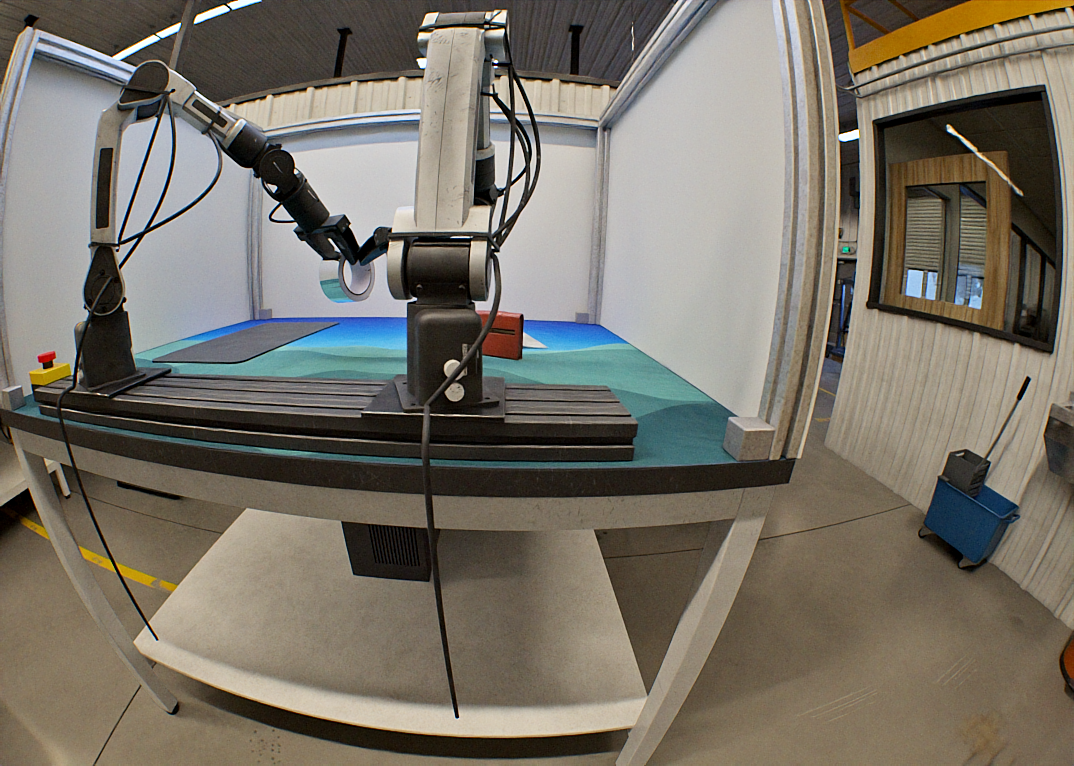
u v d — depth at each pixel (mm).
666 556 1451
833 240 313
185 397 345
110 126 255
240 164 446
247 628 701
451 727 579
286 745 587
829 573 1243
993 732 311
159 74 273
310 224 574
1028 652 465
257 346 774
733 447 380
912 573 1120
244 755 515
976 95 885
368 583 946
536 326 1204
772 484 380
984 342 1198
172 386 378
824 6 2447
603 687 689
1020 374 974
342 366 657
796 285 332
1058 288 709
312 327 1037
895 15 1994
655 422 473
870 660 798
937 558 1157
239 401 351
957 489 1132
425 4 3519
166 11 2070
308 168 1138
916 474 1625
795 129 304
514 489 356
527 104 407
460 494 354
